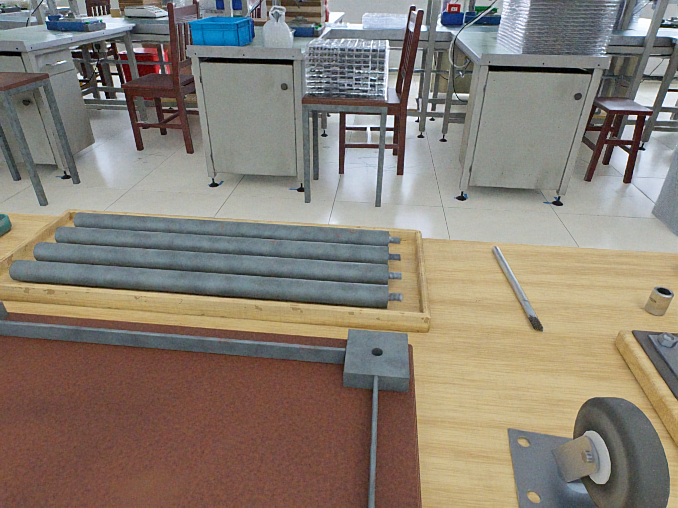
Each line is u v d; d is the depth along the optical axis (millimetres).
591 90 2197
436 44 3187
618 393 414
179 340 422
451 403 403
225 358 422
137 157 3092
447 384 421
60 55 2688
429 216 2384
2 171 2850
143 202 2491
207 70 2337
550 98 2235
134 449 340
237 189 2654
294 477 323
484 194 2633
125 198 2532
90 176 2797
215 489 315
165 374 404
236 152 2554
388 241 597
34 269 524
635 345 440
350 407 376
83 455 336
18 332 439
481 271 583
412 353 431
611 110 2589
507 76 2203
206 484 318
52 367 410
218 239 582
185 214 2373
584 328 491
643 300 534
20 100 2527
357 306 506
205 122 2482
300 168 2564
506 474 346
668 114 4227
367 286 497
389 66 5687
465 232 2241
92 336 431
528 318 500
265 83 2340
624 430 272
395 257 568
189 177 2801
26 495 310
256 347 416
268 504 306
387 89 2424
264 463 332
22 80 2229
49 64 2572
